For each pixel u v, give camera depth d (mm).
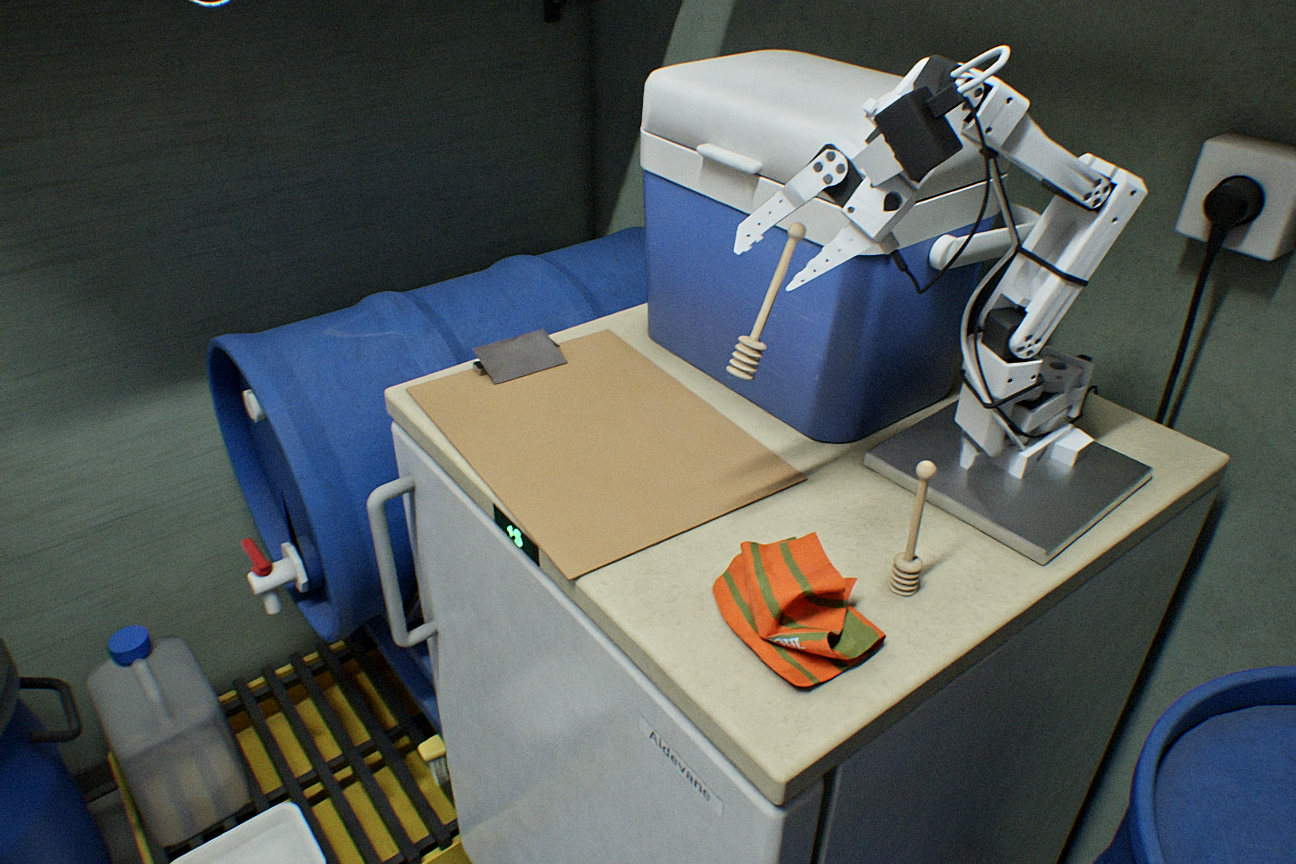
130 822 1458
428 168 1368
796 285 625
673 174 858
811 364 800
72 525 1283
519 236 1517
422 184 1373
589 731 765
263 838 1302
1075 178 624
